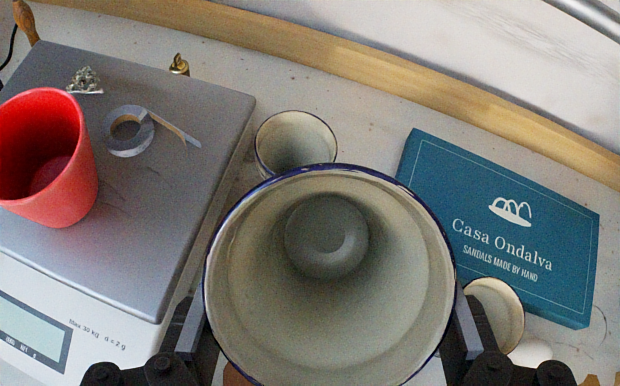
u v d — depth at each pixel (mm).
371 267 216
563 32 456
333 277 244
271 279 195
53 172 396
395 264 183
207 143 436
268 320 174
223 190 486
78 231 386
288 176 133
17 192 365
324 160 467
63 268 371
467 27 513
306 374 156
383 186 137
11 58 587
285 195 166
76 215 373
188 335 134
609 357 502
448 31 530
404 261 173
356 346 171
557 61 499
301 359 167
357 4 542
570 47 470
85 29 620
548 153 606
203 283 138
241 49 627
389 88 612
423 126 608
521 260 512
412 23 540
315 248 250
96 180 389
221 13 576
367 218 222
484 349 127
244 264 170
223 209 529
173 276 382
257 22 574
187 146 432
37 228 382
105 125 417
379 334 170
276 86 606
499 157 604
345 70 609
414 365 139
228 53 622
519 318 395
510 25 483
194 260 455
